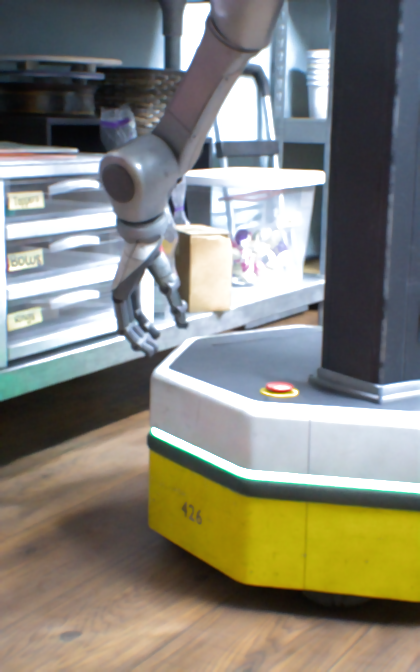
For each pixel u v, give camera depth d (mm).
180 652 1256
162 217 1418
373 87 1300
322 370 1419
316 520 1318
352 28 1320
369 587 1322
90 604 1371
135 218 1388
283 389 1355
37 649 1258
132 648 1263
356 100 1325
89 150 2292
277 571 1339
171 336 2000
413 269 1334
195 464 1404
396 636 1308
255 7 1210
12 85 2093
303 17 3478
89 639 1283
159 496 1491
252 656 1251
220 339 1681
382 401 1327
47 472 1854
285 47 3289
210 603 1379
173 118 1367
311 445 1303
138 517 1659
